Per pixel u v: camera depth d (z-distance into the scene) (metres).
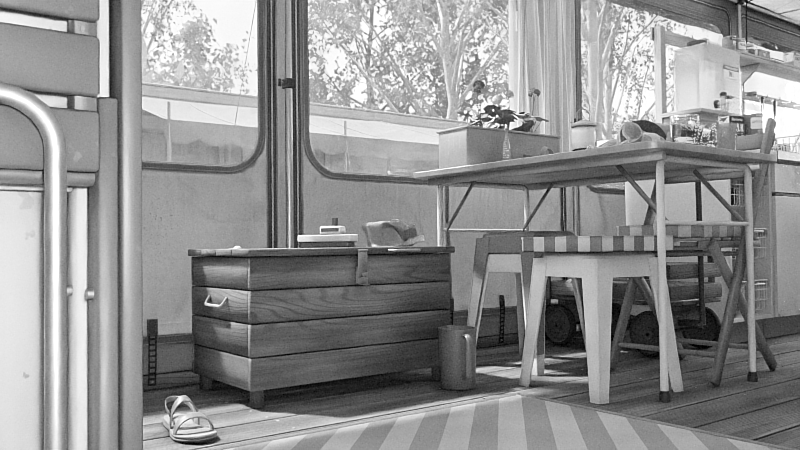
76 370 0.682
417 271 2.396
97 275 0.628
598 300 2.110
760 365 2.693
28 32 0.585
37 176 0.609
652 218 2.767
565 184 3.024
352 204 2.839
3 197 0.698
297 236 2.680
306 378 2.141
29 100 0.554
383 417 1.928
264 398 2.209
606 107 19.657
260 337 2.058
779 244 3.398
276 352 2.086
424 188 3.061
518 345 3.293
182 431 1.768
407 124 9.261
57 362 0.561
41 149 0.588
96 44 0.616
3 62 0.574
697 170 2.564
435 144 7.228
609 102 19.610
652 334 2.884
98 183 0.630
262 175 2.609
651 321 2.903
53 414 0.559
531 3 3.361
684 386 2.318
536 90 3.026
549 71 3.423
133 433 0.639
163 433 1.804
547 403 2.076
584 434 1.735
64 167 0.569
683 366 2.685
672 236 2.267
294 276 2.127
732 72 3.903
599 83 14.684
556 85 3.466
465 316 3.158
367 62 29.222
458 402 2.122
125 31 0.644
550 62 3.458
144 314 2.355
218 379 2.207
